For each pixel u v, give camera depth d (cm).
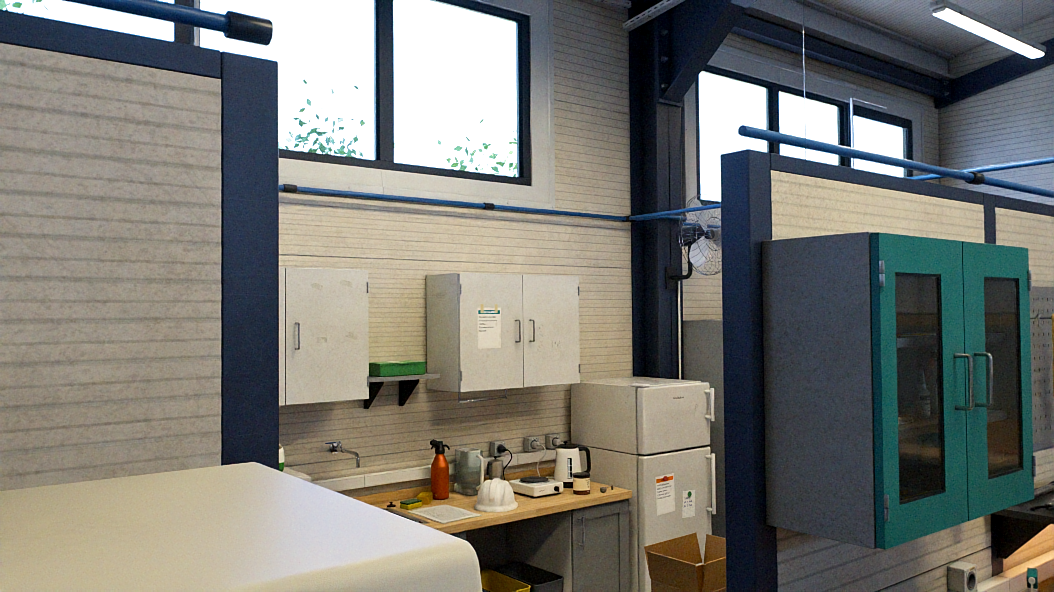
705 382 479.9
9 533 62.4
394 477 423.0
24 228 96.8
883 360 161.3
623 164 534.5
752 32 596.9
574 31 511.3
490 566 458.1
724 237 185.5
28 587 49.8
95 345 101.1
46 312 98.0
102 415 101.3
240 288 112.0
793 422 175.8
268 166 114.8
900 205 219.6
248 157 113.2
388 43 432.5
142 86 105.1
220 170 110.8
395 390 429.2
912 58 746.5
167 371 106.1
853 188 206.0
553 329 452.2
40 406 97.4
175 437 106.5
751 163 181.0
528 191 484.7
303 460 397.8
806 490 173.2
